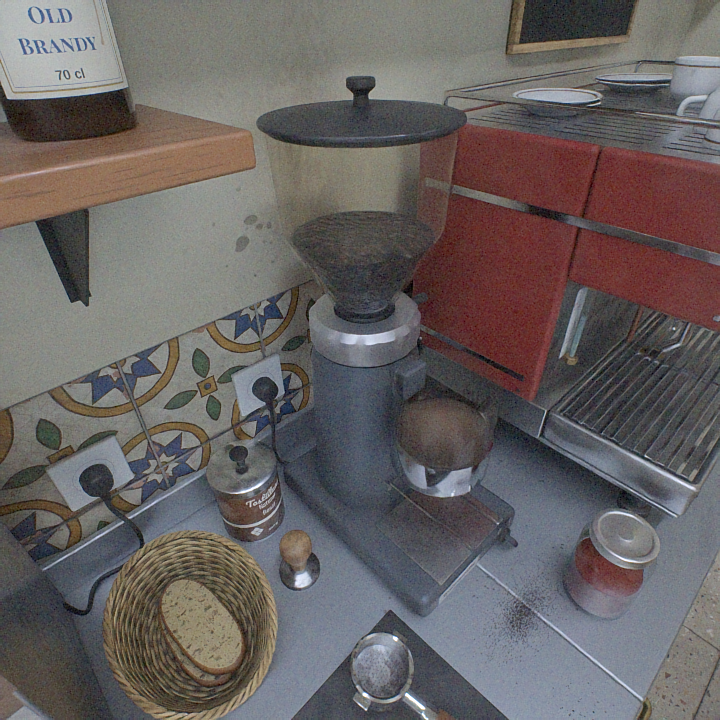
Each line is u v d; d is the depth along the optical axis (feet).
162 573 2.087
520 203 1.963
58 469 1.861
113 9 1.379
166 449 2.234
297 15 1.764
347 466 2.125
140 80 1.507
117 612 1.868
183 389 2.152
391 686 1.666
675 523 2.322
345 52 1.972
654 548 1.735
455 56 2.417
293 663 1.857
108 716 1.601
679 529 2.295
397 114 1.342
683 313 1.681
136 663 1.788
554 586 2.082
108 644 1.735
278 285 2.272
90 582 2.142
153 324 1.911
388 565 2.012
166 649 1.892
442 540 2.087
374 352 1.748
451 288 2.465
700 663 4.392
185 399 2.184
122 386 1.934
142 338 1.904
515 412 2.524
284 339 2.456
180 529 2.358
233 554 2.057
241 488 2.040
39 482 1.863
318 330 1.796
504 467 2.635
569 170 1.765
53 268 1.571
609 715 1.692
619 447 2.156
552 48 2.866
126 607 1.917
